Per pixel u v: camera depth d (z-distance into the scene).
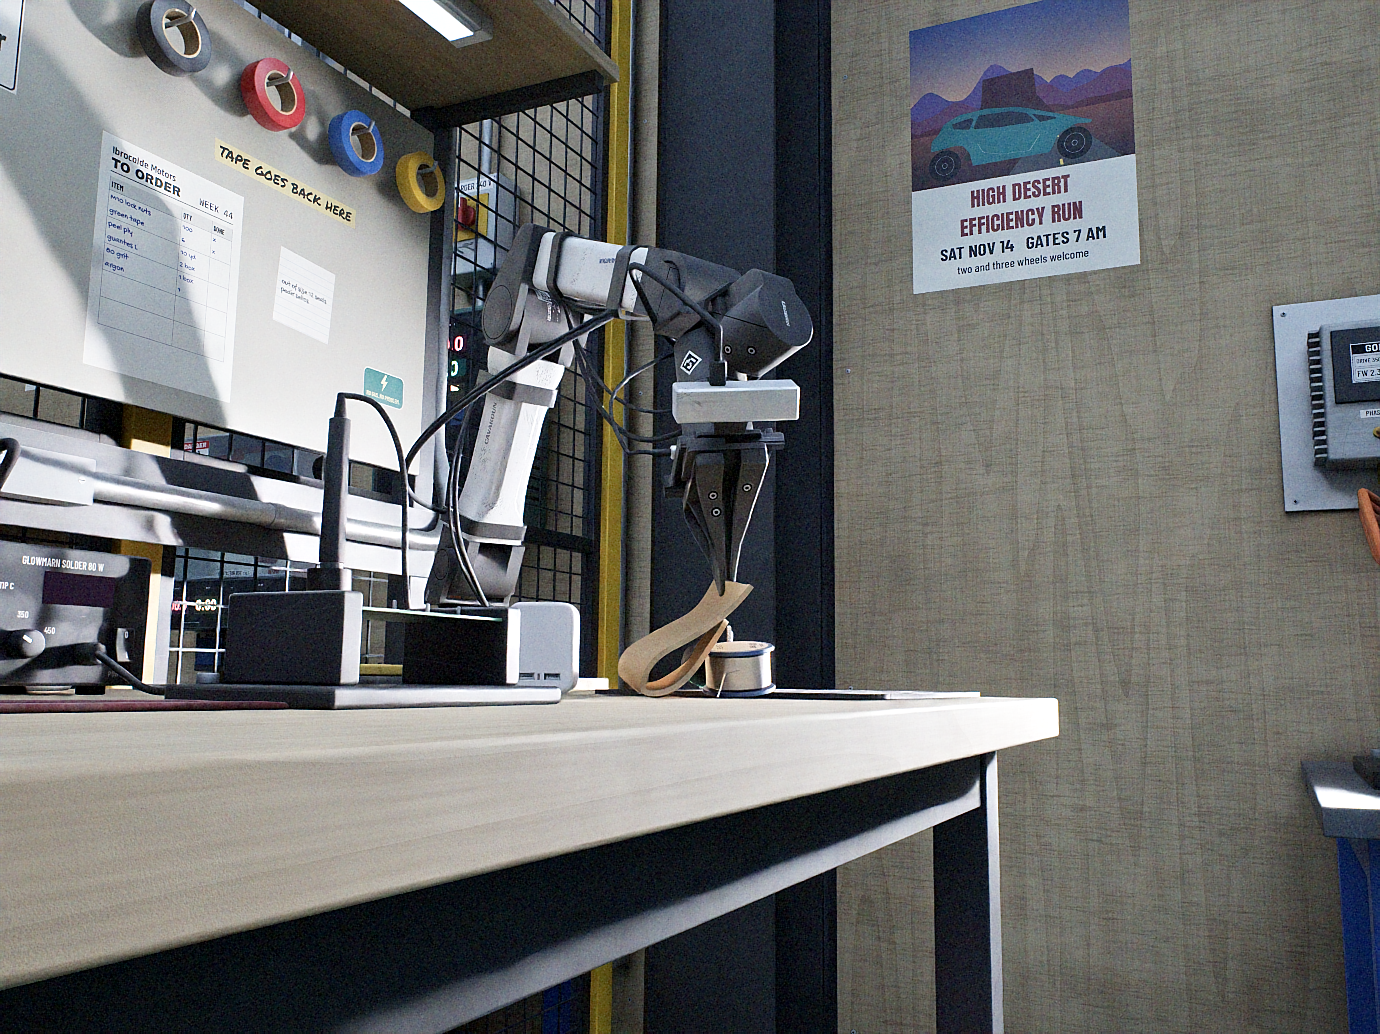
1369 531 1.395
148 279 1.068
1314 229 1.928
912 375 2.195
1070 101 2.133
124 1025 0.264
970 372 2.148
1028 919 1.979
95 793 0.199
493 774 0.301
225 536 1.132
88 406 1.203
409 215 1.409
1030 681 2.029
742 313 0.907
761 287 0.904
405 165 1.350
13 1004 0.241
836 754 0.539
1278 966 1.811
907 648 2.130
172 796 0.213
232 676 0.541
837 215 2.306
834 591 2.314
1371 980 1.680
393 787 0.266
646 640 0.962
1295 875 1.818
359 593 0.529
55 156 0.991
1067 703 1.998
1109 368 2.041
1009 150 2.171
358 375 1.313
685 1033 1.973
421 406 1.410
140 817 0.207
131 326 1.049
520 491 1.212
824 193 2.422
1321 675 1.838
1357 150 1.916
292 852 0.238
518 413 1.183
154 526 1.060
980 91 2.210
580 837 0.337
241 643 0.541
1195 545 1.943
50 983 0.248
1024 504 2.073
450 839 0.284
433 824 0.278
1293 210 1.946
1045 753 2.002
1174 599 1.946
